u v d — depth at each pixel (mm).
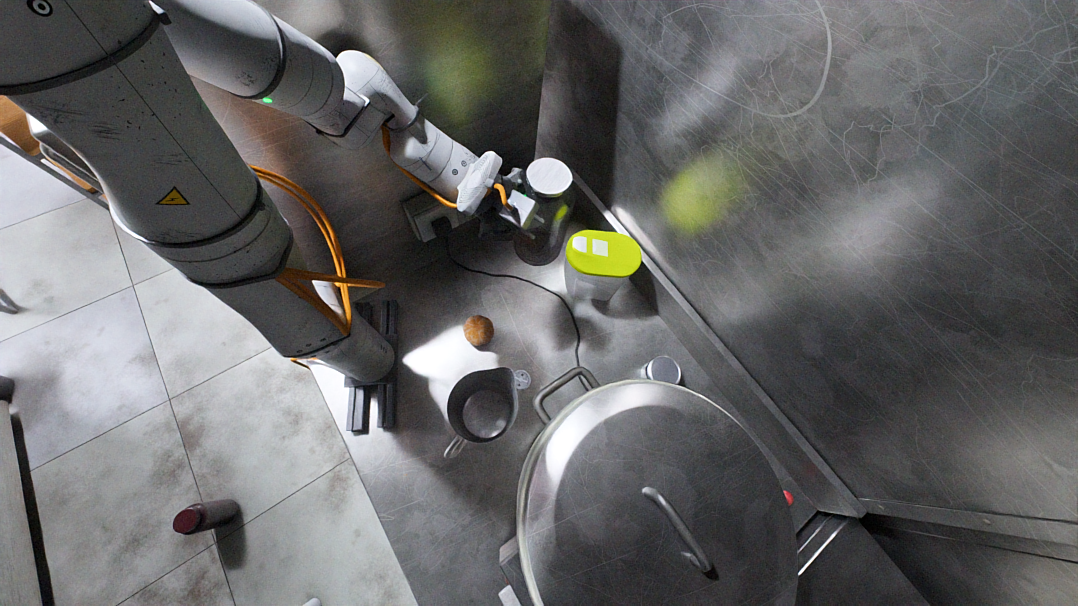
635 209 810
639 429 530
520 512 504
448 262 913
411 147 468
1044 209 327
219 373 1565
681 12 511
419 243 862
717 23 479
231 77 280
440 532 692
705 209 647
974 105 331
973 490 499
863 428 597
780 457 776
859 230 459
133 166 211
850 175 438
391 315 817
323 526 1383
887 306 476
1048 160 312
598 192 898
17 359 1523
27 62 156
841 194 456
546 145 995
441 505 709
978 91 325
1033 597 556
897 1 339
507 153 784
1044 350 372
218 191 260
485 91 622
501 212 541
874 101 387
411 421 763
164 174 225
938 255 406
